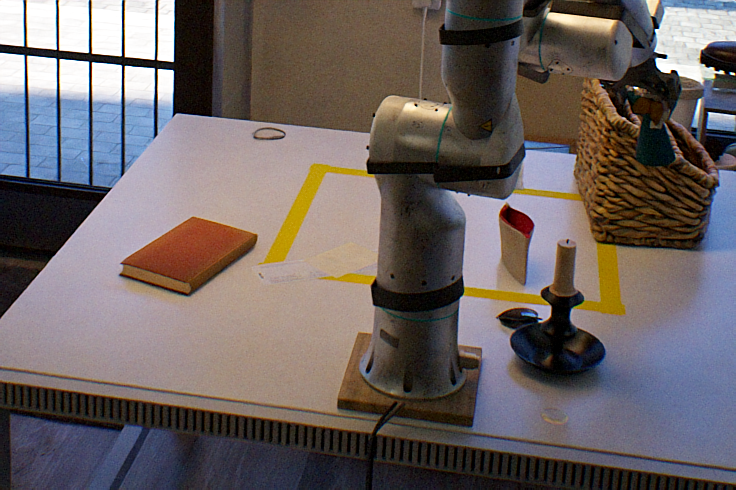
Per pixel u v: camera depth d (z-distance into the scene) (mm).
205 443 3142
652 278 2340
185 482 2994
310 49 3697
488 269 2346
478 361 1941
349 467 3075
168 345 2048
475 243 2447
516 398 1945
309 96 3733
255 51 3730
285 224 2490
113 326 2097
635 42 2080
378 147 1839
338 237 2447
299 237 2439
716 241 2500
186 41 3764
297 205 2577
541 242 2463
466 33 1765
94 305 2160
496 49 1766
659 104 2270
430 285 1866
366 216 2542
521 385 1980
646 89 2214
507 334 2126
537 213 2590
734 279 2350
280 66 3727
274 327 2116
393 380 1905
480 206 2611
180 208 2541
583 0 2027
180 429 1904
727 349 2110
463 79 1781
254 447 3135
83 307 2152
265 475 3032
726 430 1887
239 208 2552
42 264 3994
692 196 2423
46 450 3089
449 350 1915
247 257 2351
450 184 1823
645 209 2437
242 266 2317
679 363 2061
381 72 3674
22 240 4029
